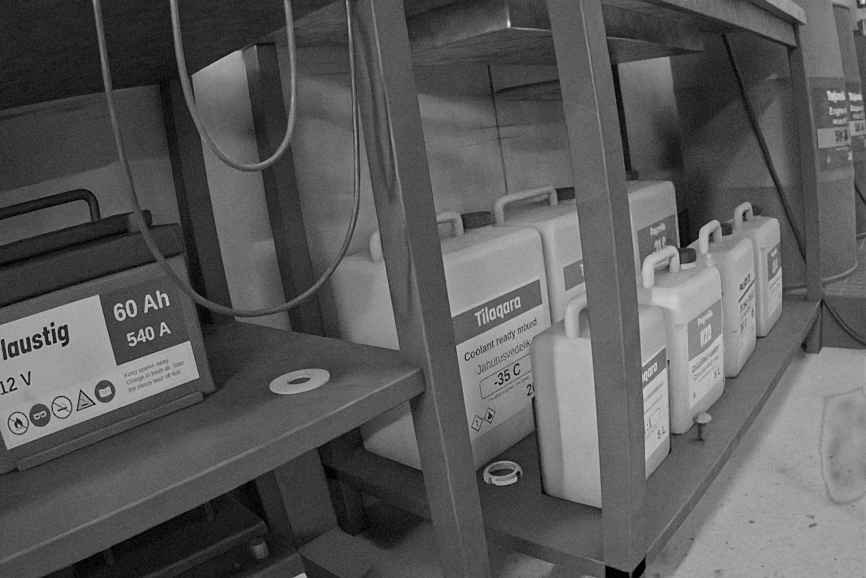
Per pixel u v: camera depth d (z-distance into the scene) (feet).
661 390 2.872
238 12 1.861
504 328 3.323
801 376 4.606
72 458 1.564
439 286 1.966
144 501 1.317
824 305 4.970
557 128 5.314
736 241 3.892
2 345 1.466
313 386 1.914
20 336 1.507
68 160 2.525
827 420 3.842
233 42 2.298
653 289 3.156
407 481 3.246
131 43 1.878
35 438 1.534
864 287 4.927
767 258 4.202
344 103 3.687
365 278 3.199
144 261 1.789
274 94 3.113
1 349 1.464
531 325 3.490
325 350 2.294
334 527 3.735
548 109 5.211
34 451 1.531
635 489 2.185
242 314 1.436
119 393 1.737
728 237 3.999
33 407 1.534
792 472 3.374
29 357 1.527
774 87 4.916
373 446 3.563
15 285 1.492
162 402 1.843
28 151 2.374
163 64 2.370
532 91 4.212
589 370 2.550
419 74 4.121
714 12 2.814
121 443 1.649
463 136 4.456
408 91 1.839
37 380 1.545
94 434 1.658
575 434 2.679
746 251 3.823
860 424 3.659
